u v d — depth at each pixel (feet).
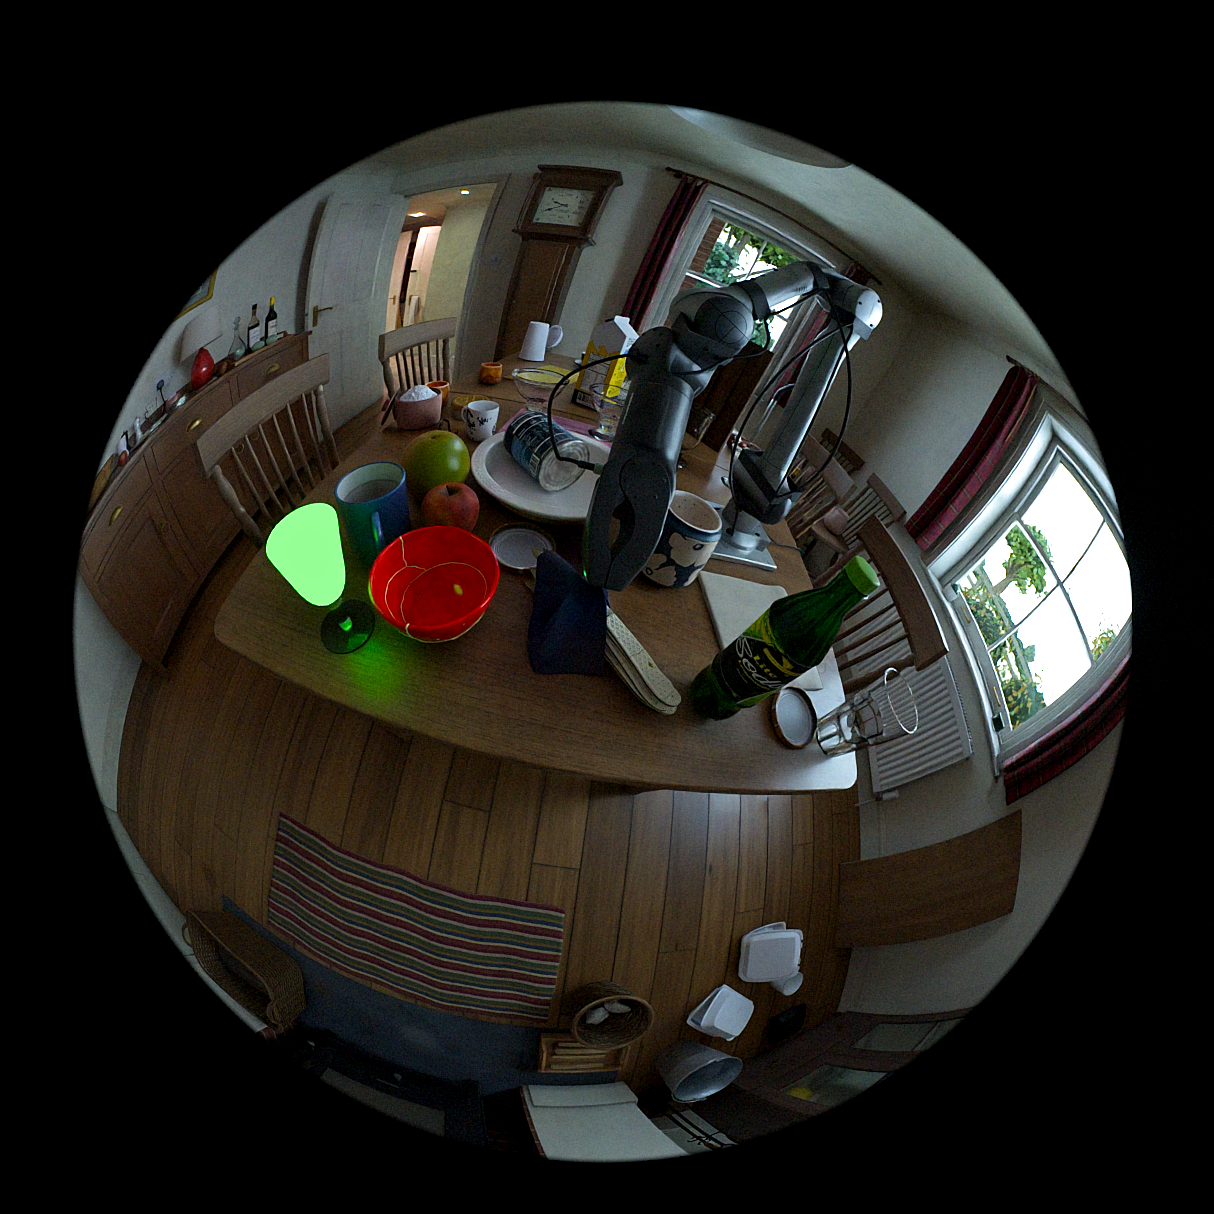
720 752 1.081
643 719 1.072
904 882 2.154
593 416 2.317
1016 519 1.887
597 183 1.643
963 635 2.941
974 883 1.121
